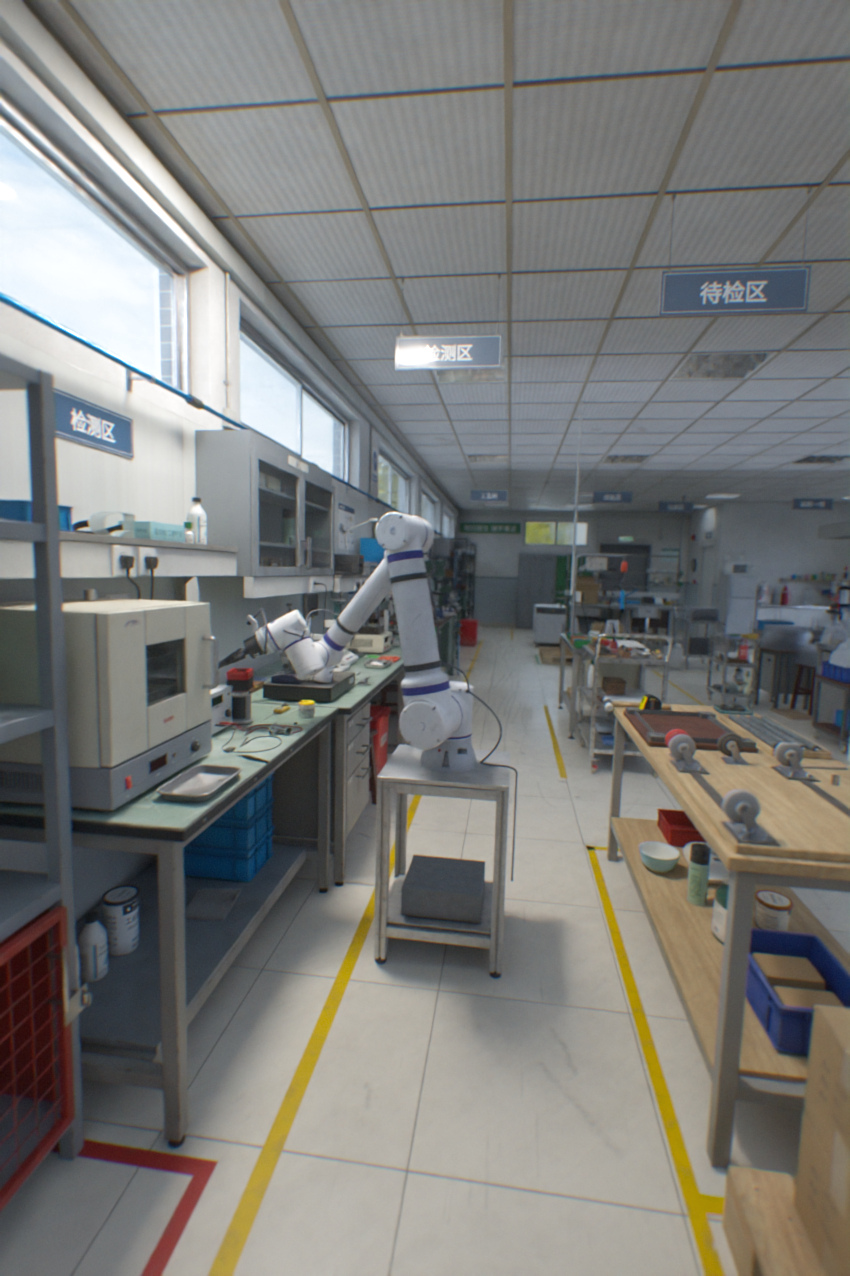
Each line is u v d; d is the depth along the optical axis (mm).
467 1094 1573
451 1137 1453
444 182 2363
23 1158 1252
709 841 1411
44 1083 1381
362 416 5425
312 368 4062
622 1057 1707
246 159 2257
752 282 2380
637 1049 1737
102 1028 1504
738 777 1744
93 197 2113
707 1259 1206
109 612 1332
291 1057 1676
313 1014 1840
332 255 2933
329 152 2210
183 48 1779
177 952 1356
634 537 14460
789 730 2252
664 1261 1202
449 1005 1893
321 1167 1371
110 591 2097
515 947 2195
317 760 2586
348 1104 1534
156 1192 1307
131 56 1815
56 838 1290
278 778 2619
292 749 1955
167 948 1352
